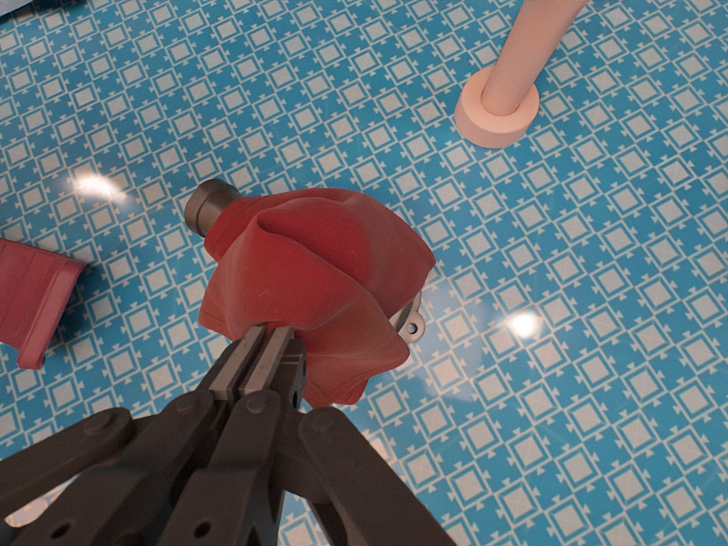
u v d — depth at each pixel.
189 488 0.053
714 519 0.198
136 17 0.288
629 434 0.209
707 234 0.231
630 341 0.220
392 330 0.158
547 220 0.238
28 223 0.254
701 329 0.219
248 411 0.075
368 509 0.054
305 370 0.112
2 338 0.225
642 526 0.199
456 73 0.264
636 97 0.253
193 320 0.235
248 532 0.051
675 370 0.215
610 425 0.210
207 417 0.075
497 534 0.202
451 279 0.232
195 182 0.255
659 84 0.254
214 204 0.198
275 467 0.073
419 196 0.245
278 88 0.268
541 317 0.225
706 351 0.216
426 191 0.246
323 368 0.163
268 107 0.265
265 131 0.261
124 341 0.234
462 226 0.239
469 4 0.276
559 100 0.255
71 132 0.268
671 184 0.239
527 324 0.224
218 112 0.266
